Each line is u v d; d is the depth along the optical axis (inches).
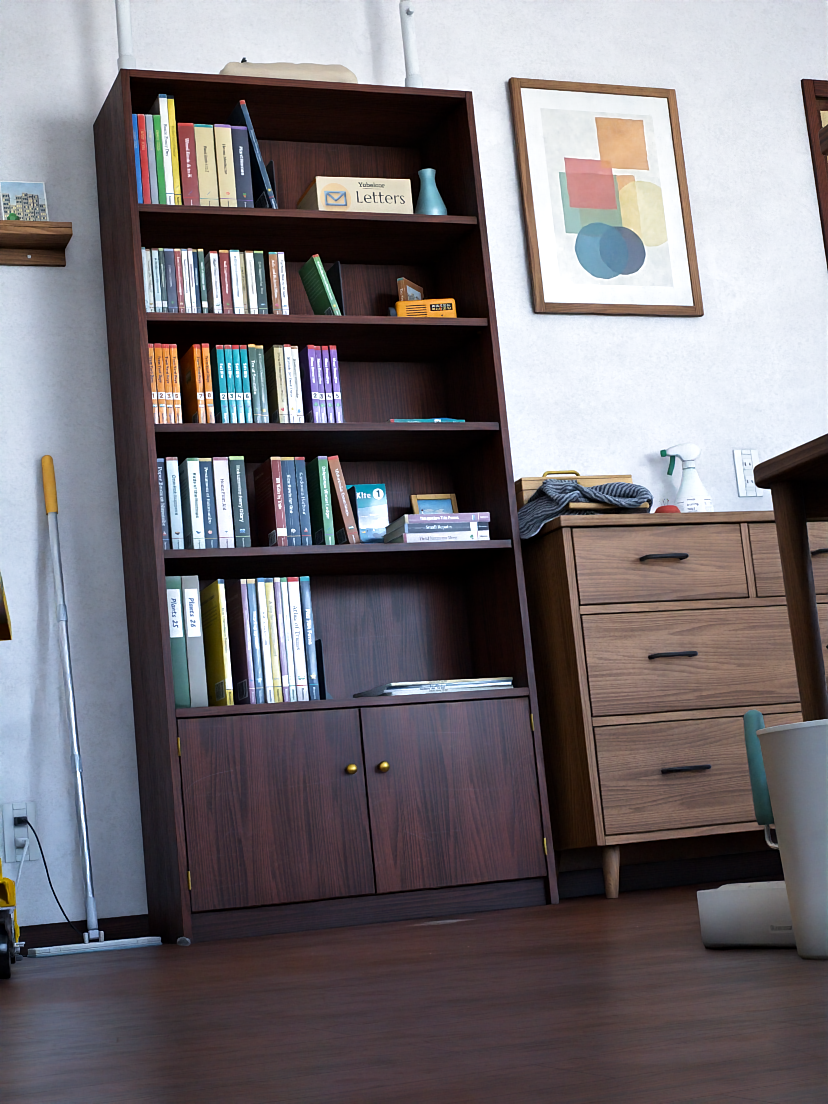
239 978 84.60
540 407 172.67
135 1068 46.98
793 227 186.99
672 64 185.52
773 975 56.79
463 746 150.35
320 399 153.32
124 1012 68.68
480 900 149.14
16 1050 55.92
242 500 148.83
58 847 149.28
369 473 164.47
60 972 109.20
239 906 141.30
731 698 155.09
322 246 162.27
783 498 77.48
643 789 150.56
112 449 157.22
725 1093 32.29
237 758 143.46
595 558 153.02
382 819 146.71
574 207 177.29
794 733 61.94
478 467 161.80
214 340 155.28
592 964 70.54
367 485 161.65
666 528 155.96
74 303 158.47
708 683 154.57
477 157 161.27
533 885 151.02
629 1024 46.14
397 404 166.72
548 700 155.90
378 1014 56.80
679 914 107.31
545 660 156.23
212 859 141.25
